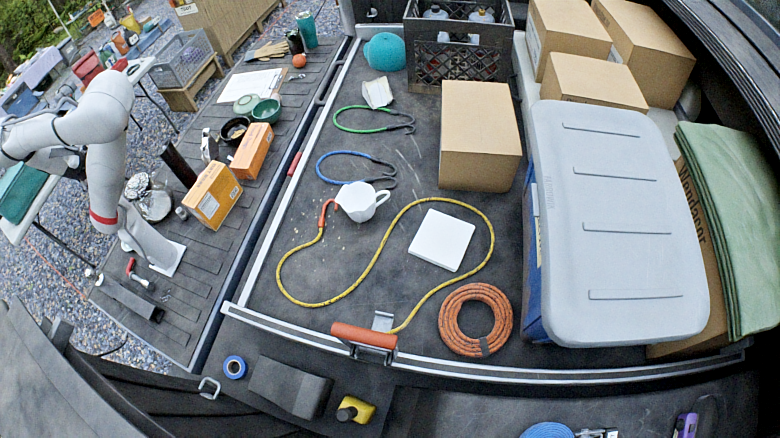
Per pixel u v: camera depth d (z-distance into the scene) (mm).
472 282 625
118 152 540
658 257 301
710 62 469
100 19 6263
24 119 397
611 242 348
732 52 291
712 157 300
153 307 772
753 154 253
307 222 822
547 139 489
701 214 319
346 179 887
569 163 454
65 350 281
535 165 484
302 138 1231
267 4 3766
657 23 631
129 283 894
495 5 994
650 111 674
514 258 632
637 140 437
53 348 224
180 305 818
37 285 1928
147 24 4788
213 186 929
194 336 751
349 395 582
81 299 1780
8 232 1356
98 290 895
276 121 1228
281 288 707
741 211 221
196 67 2919
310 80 1396
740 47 292
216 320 798
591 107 509
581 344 277
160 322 788
